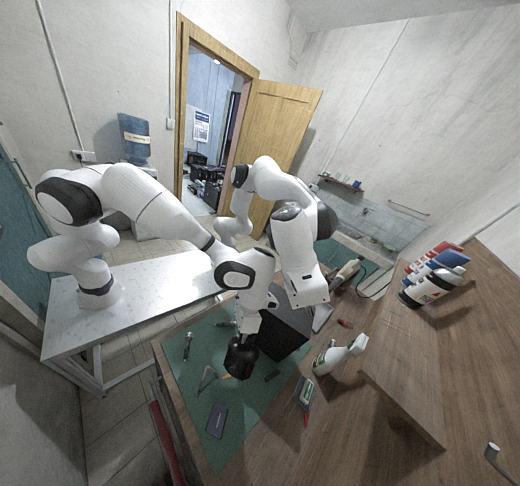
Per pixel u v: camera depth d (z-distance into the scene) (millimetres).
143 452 927
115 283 758
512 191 905
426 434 282
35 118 1342
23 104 1270
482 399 283
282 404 602
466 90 1486
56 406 762
